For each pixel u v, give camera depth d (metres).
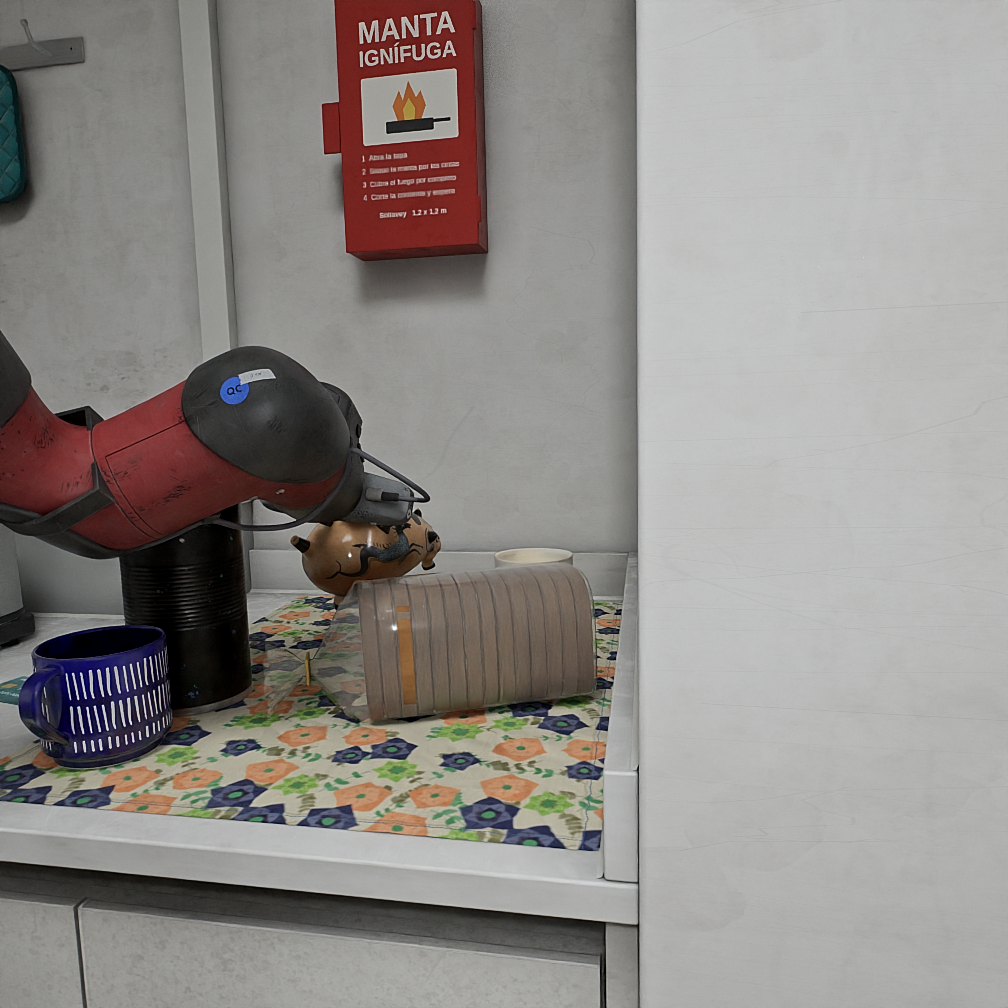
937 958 0.357
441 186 0.921
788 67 0.324
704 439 0.349
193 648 0.620
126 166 1.059
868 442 0.336
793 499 0.345
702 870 0.373
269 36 1.000
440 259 0.992
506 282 0.980
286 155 1.015
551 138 0.948
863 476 0.338
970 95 0.313
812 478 0.342
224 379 0.467
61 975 0.487
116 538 0.484
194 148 1.011
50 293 1.105
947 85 0.314
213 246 1.023
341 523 0.784
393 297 1.010
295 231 1.025
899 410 0.332
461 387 1.007
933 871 0.353
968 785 0.345
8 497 0.440
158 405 0.478
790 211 0.331
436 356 1.009
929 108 0.316
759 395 0.342
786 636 0.353
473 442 1.013
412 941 0.440
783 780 0.361
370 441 1.040
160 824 0.458
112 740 0.526
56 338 1.112
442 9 0.896
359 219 0.944
